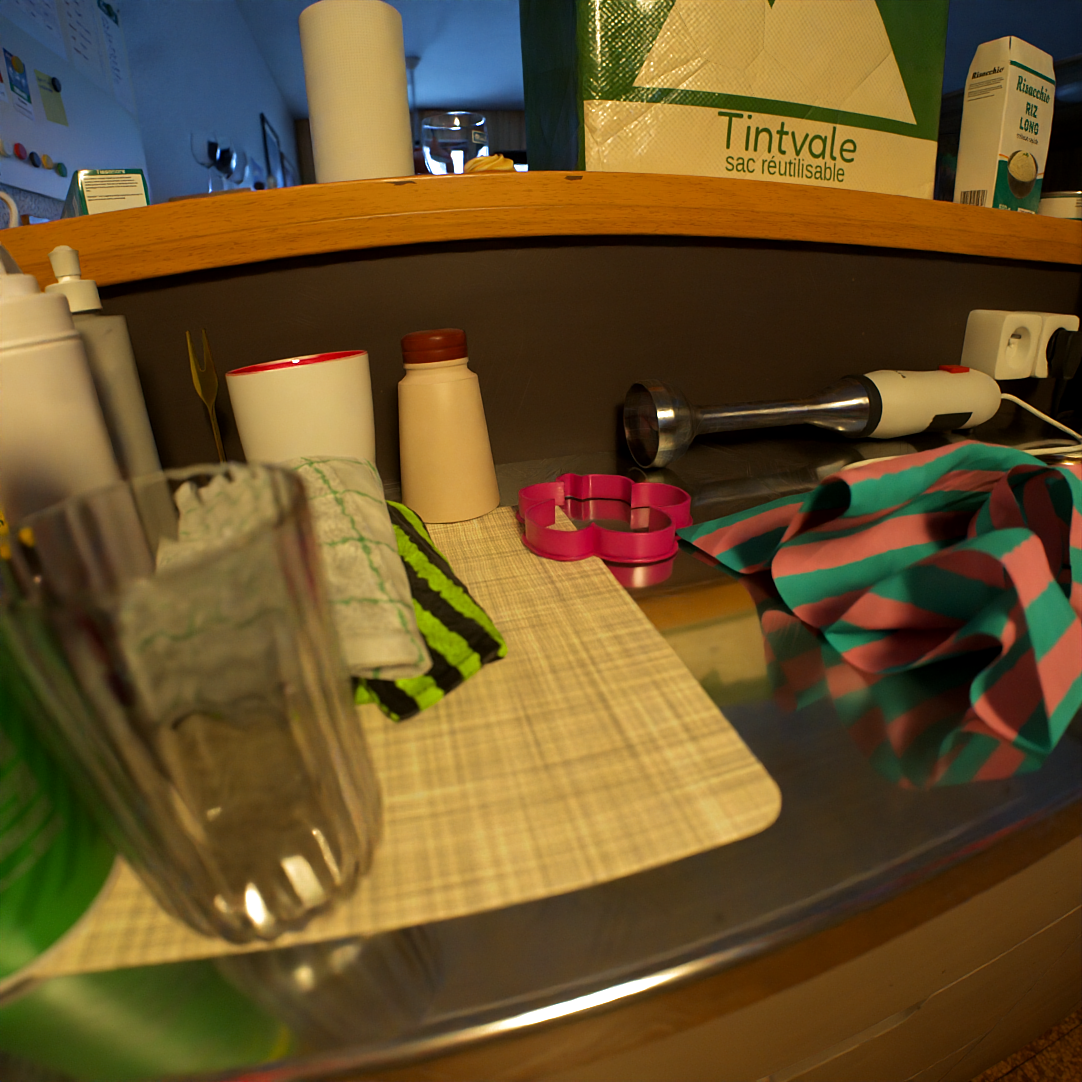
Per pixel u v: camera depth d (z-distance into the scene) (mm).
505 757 175
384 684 192
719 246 416
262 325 363
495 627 221
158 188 1199
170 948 115
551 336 415
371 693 190
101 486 240
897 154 483
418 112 3976
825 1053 259
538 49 490
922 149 487
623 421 456
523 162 4407
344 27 444
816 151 465
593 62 398
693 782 160
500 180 349
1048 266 500
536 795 160
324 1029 102
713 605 249
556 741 180
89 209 368
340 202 332
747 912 122
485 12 2444
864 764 159
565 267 397
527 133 562
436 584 236
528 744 180
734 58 408
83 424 229
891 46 432
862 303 465
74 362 222
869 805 145
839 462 417
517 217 362
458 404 324
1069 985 448
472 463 337
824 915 119
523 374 422
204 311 349
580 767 169
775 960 118
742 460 428
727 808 150
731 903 124
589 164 434
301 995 108
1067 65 2643
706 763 166
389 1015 105
